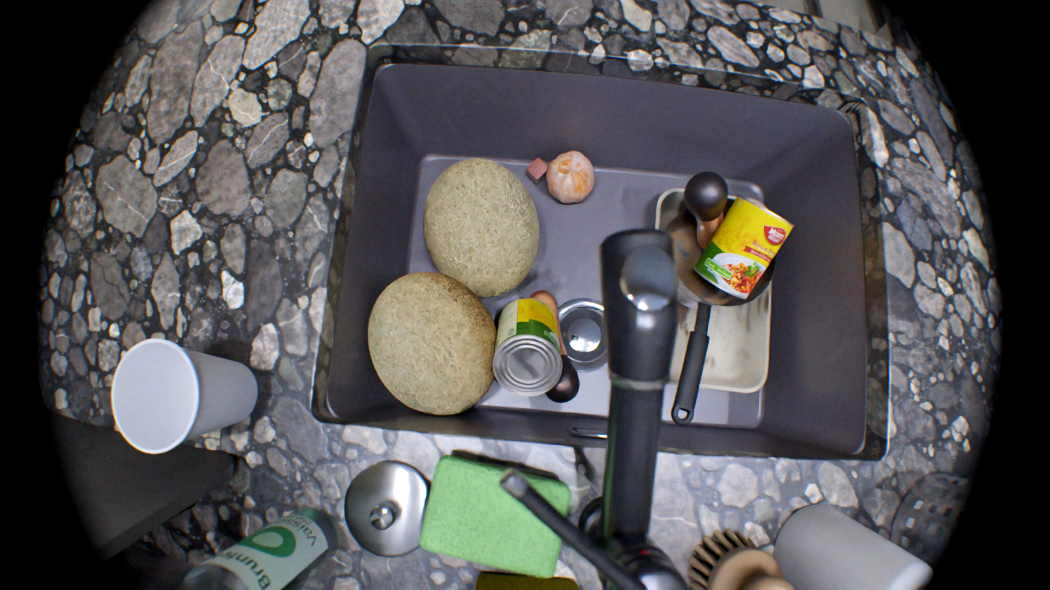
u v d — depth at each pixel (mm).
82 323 369
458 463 311
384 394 542
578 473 351
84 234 381
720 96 437
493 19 405
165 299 371
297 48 403
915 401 355
